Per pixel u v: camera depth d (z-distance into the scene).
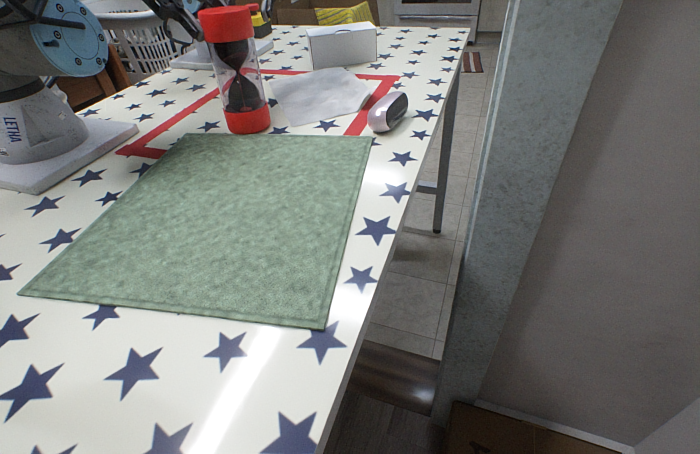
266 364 0.292
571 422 0.740
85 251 0.403
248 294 0.342
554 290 0.534
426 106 0.635
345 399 0.992
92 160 0.564
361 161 0.506
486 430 0.726
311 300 0.332
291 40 1.025
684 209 0.399
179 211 0.447
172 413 0.267
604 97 0.357
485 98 2.400
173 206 0.456
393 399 0.981
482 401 0.803
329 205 0.436
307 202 0.443
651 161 0.379
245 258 0.378
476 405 0.798
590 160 0.399
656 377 0.576
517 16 0.325
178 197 0.470
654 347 0.538
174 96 0.756
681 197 0.392
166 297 0.346
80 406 0.276
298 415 0.260
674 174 0.380
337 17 2.049
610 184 0.408
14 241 0.430
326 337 0.307
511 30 0.335
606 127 0.373
